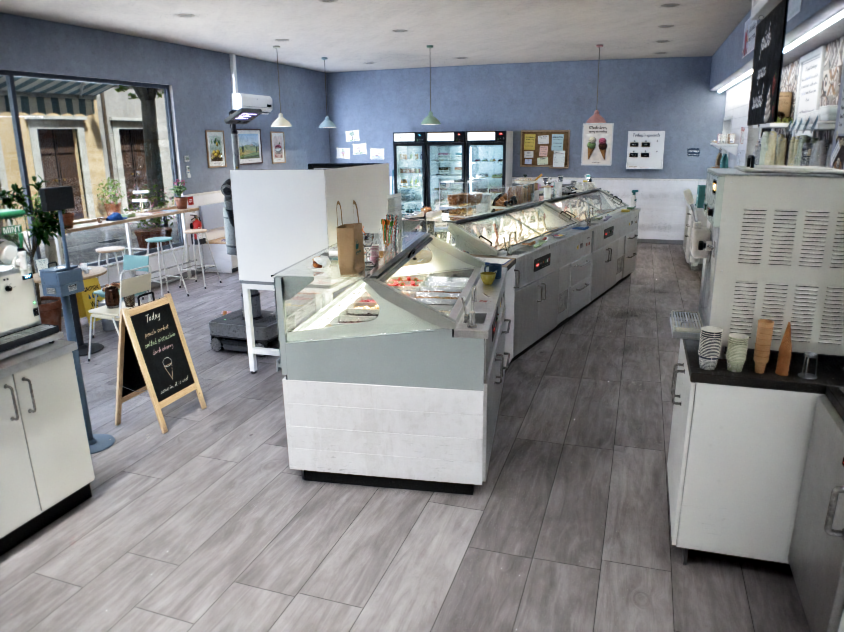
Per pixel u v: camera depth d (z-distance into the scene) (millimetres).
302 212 4733
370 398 3363
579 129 11460
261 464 3784
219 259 9406
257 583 2747
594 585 2705
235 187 4850
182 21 7017
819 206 2436
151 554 2943
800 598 2396
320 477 3576
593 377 5096
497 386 4042
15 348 2909
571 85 11304
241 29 7639
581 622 2494
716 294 2645
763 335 2499
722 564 2814
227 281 8840
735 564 2810
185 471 3706
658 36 8499
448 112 12128
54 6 5988
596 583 2717
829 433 2249
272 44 8880
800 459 2521
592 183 8741
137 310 4134
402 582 2748
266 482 3581
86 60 7174
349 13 6843
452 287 4402
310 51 9662
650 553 2908
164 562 2886
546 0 6299
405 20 7303
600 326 6478
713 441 2616
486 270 4600
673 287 8130
